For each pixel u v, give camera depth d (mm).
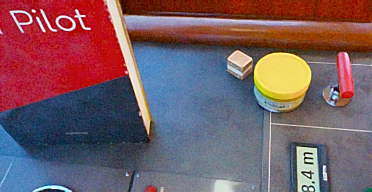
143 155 490
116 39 351
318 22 586
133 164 483
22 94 422
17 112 451
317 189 435
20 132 488
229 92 544
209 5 1921
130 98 424
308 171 449
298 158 461
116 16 361
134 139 496
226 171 466
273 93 480
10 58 375
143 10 2017
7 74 395
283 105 497
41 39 353
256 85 502
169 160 482
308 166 454
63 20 334
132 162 485
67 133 487
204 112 525
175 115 526
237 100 534
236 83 553
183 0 1922
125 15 637
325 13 1850
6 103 437
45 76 396
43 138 499
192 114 525
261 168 464
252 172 462
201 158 480
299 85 483
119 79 398
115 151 497
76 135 491
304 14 1875
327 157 457
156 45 619
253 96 536
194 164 476
